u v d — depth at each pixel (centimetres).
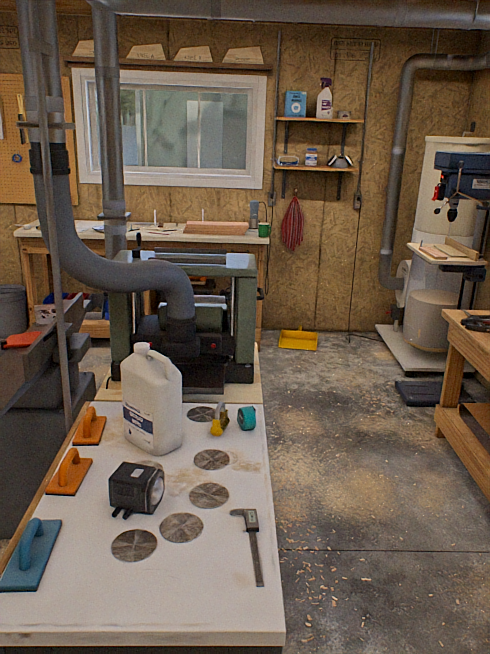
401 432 326.6
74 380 229.4
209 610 109.4
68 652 109.8
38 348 201.1
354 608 206.4
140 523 132.2
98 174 432.9
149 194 439.0
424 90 418.7
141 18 397.6
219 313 219.8
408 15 227.6
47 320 247.0
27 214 441.8
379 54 409.5
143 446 160.2
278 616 108.7
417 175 439.6
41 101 145.1
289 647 190.2
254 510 135.6
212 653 111.0
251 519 132.5
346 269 463.9
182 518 133.8
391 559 230.4
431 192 367.3
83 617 107.0
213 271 206.3
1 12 394.2
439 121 426.4
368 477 283.1
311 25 402.0
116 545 124.7
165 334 211.7
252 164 433.4
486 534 246.8
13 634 103.9
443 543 240.4
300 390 373.5
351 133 427.6
